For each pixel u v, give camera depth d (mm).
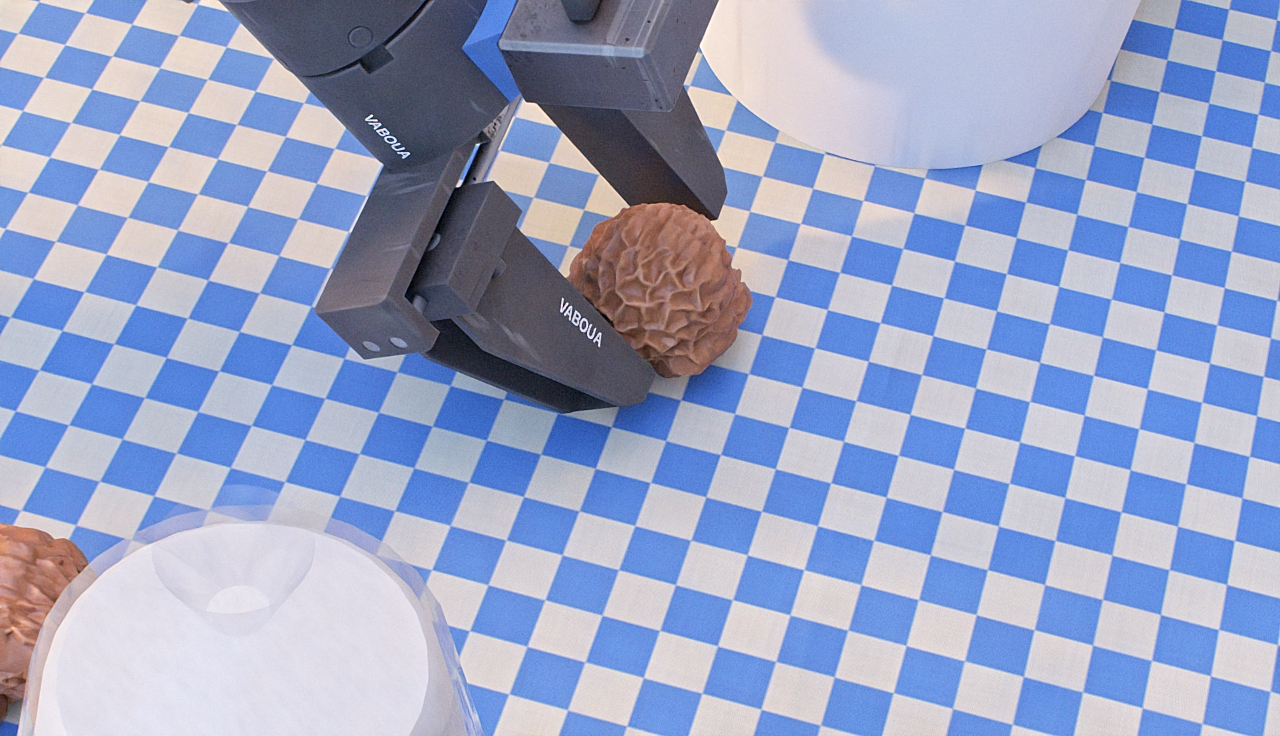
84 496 758
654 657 733
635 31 670
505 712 719
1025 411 798
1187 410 802
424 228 708
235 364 792
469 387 792
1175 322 825
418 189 718
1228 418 801
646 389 770
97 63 872
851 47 822
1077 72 848
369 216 724
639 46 667
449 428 781
